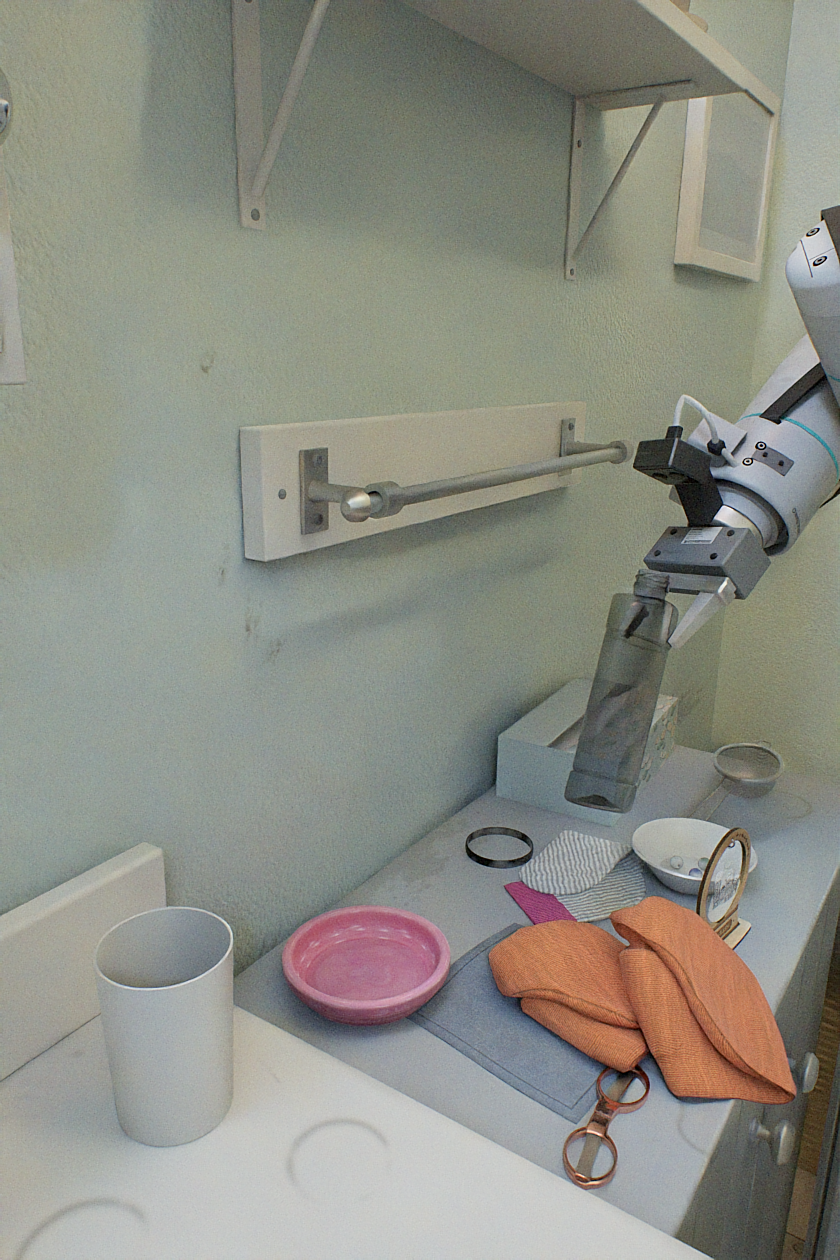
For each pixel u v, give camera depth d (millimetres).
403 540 810
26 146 468
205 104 555
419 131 730
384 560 792
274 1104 506
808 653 1684
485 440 855
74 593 537
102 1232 432
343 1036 642
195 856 660
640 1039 618
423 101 728
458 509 836
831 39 1446
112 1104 505
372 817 846
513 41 764
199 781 650
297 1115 499
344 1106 506
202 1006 460
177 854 645
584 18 710
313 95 627
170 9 523
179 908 510
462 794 986
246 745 685
